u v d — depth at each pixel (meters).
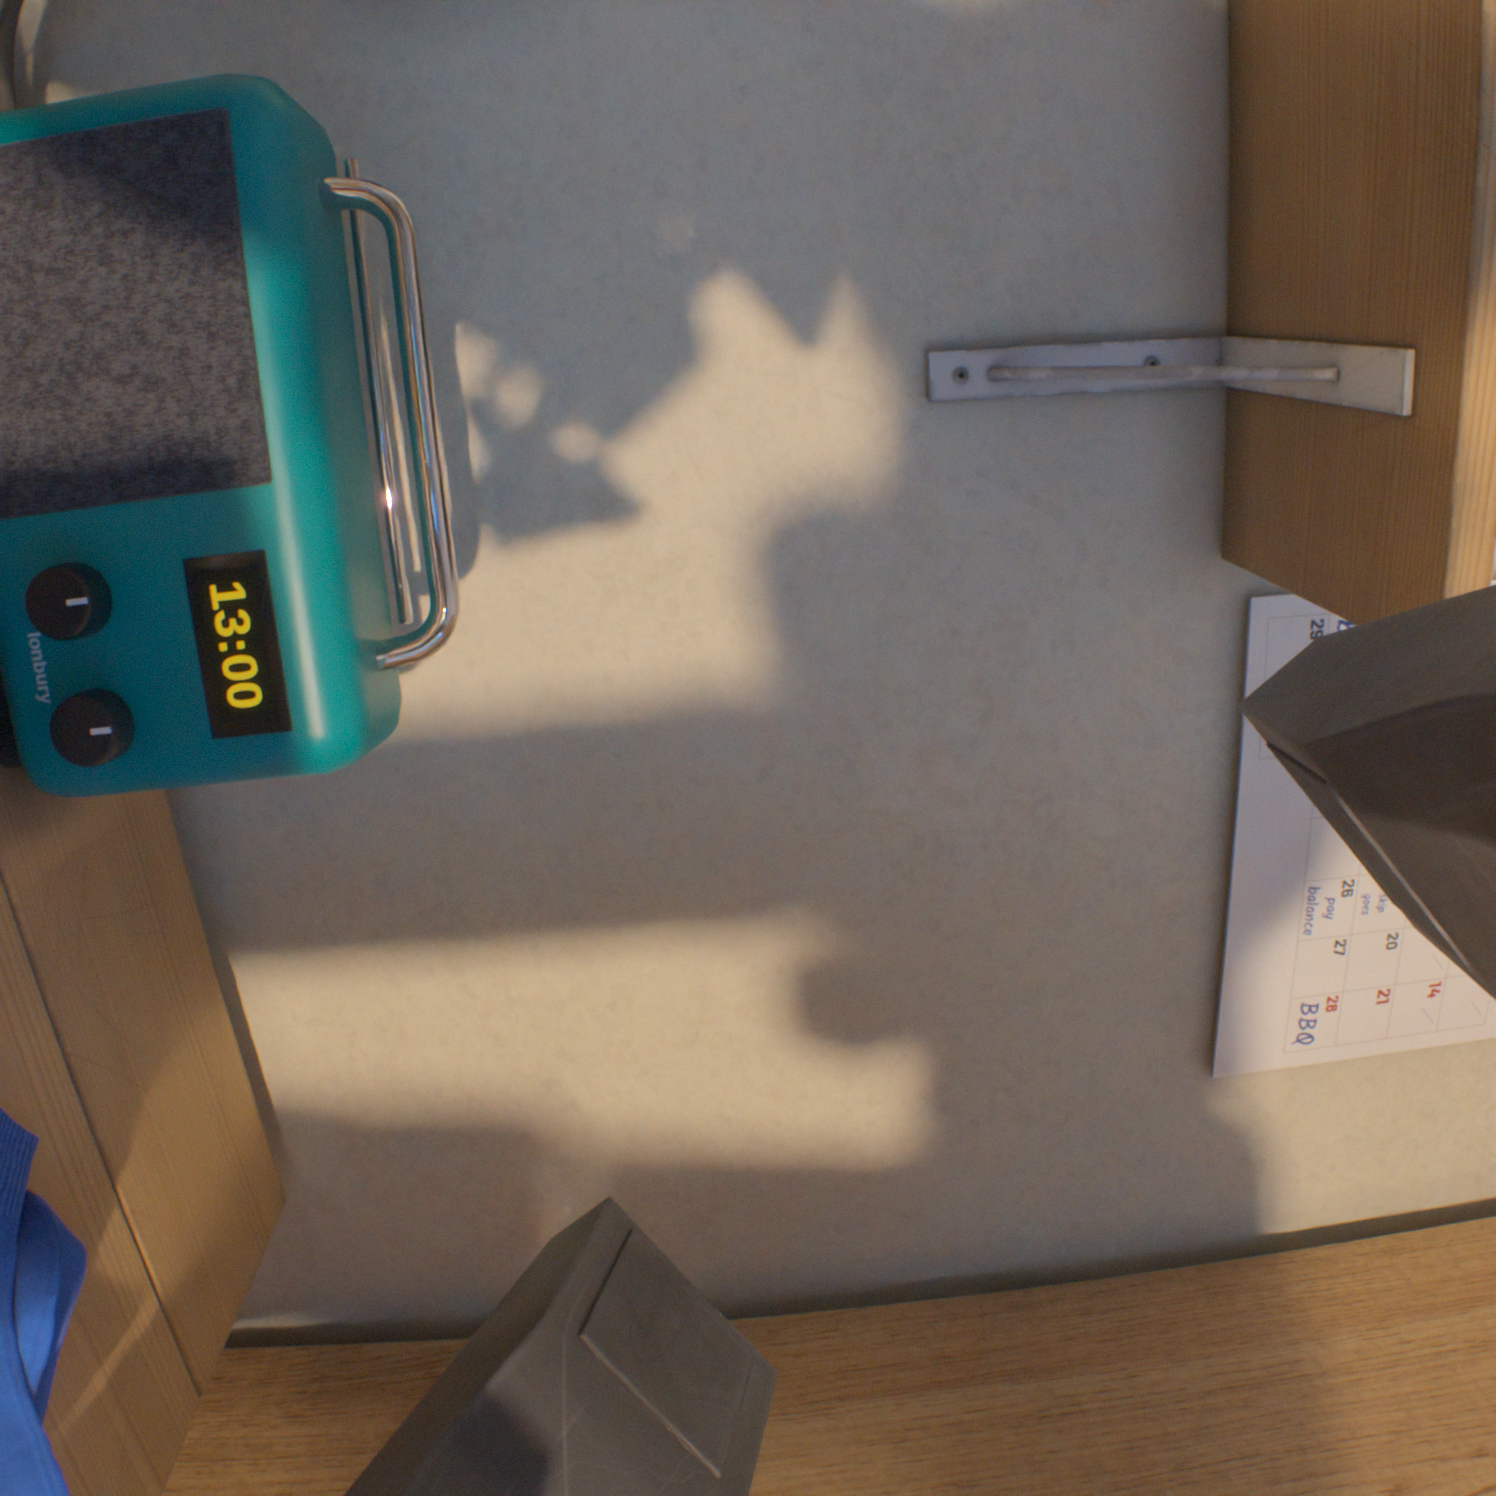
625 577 0.592
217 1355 0.566
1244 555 0.568
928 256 0.543
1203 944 0.684
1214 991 0.697
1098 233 0.542
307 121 0.415
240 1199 0.619
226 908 0.648
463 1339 0.738
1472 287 0.365
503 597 0.593
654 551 0.588
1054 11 0.505
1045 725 0.631
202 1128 0.586
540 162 0.520
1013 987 0.688
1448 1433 0.601
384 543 0.580
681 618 0.601
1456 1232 0.739
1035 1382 0.673
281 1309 0.757
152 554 0.412
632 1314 0.104
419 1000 0.674
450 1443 0.087
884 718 0.625
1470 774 0.067
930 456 0.577
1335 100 0.427
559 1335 0.096
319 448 0.417
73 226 0.384
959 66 0.513
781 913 0.664
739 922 0.665
